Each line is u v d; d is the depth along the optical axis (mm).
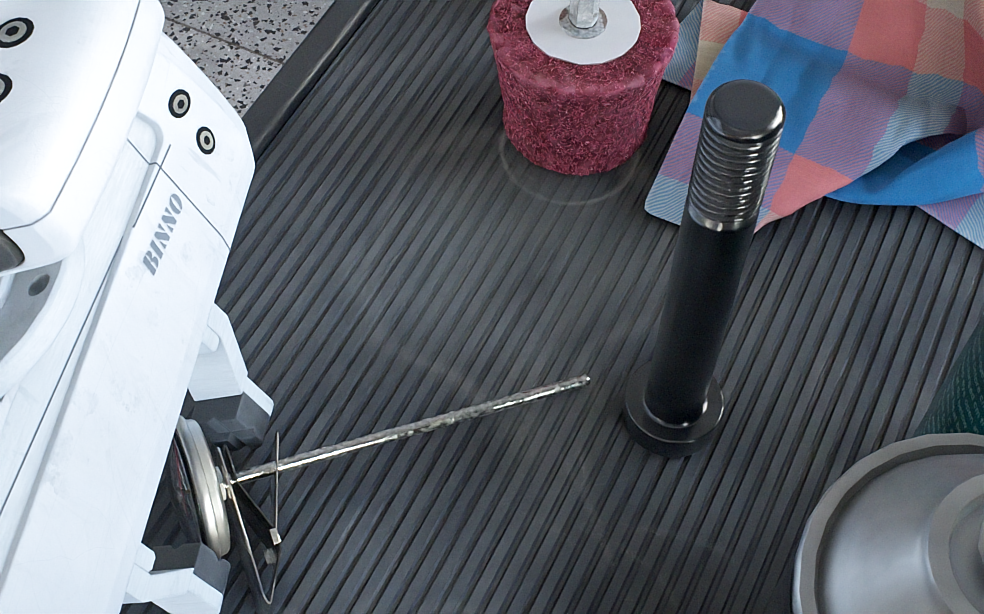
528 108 462
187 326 367
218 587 376
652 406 417
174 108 374
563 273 465
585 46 452
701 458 426
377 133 499
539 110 458
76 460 322
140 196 360
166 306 361
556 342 449
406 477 422
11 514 305
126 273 349
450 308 456
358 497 418
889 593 217
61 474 317
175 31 1888
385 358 445
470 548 409
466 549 409
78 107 241
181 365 362
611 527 413
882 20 502
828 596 227
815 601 227
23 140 234
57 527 313
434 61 519
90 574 320
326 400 438
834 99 486
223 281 462
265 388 439
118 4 256
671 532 413
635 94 451
